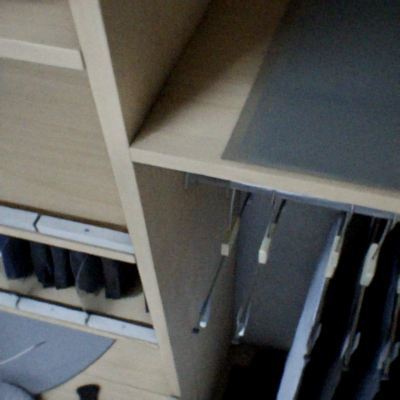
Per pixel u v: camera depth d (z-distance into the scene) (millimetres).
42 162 861
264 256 917
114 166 595
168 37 580
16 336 1446
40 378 1379
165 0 544
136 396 1360
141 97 554
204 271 1177
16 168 856
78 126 903
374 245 910
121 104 511
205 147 556
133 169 592
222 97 595
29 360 1409
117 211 807
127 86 513
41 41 472
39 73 976
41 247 999
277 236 1487
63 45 468
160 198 715
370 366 974
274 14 673
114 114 523
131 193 632
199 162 547
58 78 968
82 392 1360
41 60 484
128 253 766
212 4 687
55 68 982
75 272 1034
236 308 1953
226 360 2187
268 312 1911
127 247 754
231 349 2211
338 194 532
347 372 1285
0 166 859
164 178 708
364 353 1068
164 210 749
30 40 473
